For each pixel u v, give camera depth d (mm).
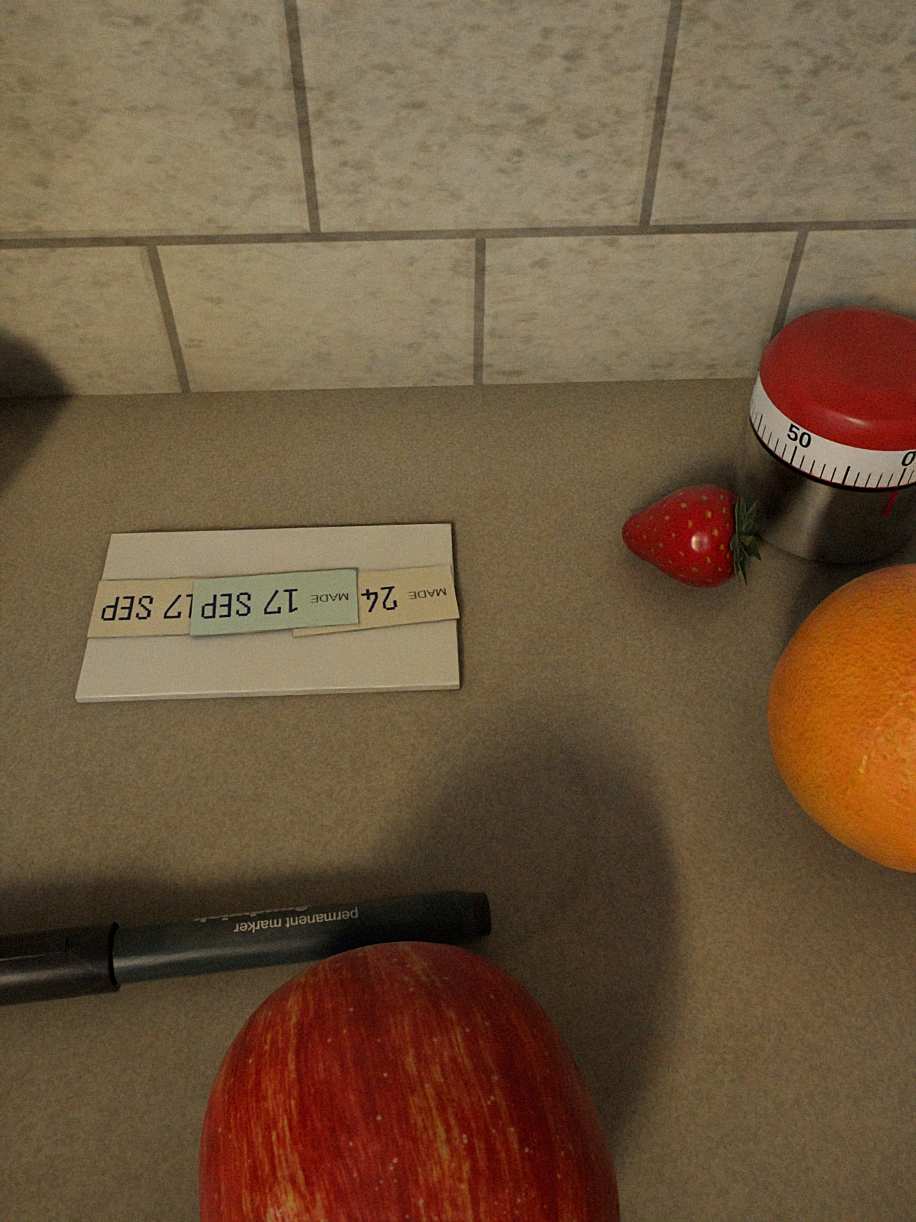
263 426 388
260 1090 179
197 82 314
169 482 369
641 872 277
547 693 313
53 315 372
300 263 361
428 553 344
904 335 321
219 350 386
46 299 367
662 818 287
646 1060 247
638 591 338
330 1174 165
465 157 336
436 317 380
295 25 304
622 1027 252
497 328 385
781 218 357
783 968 261
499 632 328
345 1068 174
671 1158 234
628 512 361
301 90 318
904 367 311
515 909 271
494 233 356
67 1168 232
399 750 300
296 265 362
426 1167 164
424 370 397
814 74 321
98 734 304
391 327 382
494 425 389
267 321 378
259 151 331
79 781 294
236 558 343
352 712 309
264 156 332
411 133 329
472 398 398
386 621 325
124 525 356
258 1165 172
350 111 323
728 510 319
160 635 322
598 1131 189
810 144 337
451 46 310
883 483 315
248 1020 198
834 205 354
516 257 363
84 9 298
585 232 357
